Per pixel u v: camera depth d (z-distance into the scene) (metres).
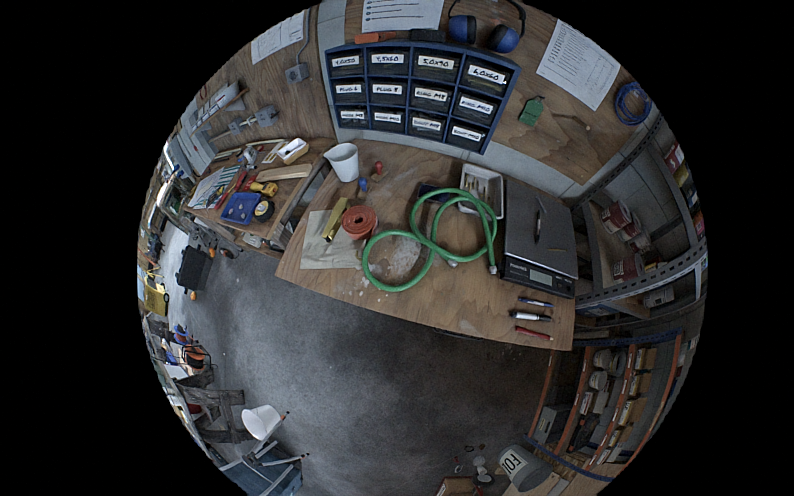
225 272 1.177
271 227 0.471
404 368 1.154
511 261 0.474
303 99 0.421
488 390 1.146
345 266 0.457
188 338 0.843
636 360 0.461
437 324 0.438
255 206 0.469
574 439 0.597
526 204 0.535
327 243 0.472
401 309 0.441
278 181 0.527
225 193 0.476
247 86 0.248
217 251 1.220
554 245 0.498
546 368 1.220
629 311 0.429
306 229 0.478
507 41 0.148
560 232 0.519
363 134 0.610
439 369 1.172
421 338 1.228
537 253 0.481
